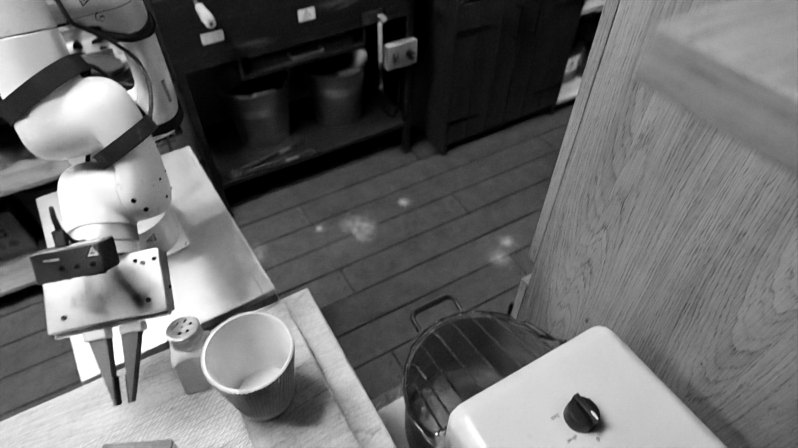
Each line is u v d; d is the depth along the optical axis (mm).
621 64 630
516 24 2074
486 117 2359
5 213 1717
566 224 838
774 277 558
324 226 2075
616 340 705
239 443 606
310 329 737
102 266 522
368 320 1773
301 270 1922
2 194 1523
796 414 596
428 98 2302
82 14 605
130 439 609
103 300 589
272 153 2125
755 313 595
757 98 138
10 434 618
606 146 701
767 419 634
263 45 1706
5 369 1649
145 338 795
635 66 614
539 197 2190
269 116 2031
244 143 2170
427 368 1015
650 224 683
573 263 860
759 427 649
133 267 600
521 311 1075
